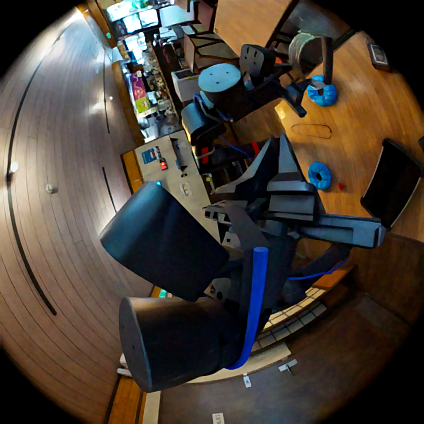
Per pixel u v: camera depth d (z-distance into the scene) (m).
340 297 0.677
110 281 1.289
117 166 2.424
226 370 0.586
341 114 0.197
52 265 0.625
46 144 0.693
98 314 0.862
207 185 2.957
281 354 0.559
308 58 0.373
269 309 0.086
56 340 0.285
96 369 0.385
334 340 0.393
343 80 0.113
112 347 0.734
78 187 1.223
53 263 0.643
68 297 0.645
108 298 1.118
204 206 3.011
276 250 0.075
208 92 0.137
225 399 0.318
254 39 0.248
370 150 0.157
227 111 0.179
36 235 0.543
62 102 0.796
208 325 0.059
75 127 1.176
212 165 0.455
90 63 1.153
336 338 0.396
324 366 0.254
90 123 1.560
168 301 0.068
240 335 0.062
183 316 0.058
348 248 0.267
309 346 0.493
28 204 0.500
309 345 0.504
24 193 0.459
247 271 0.055
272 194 0.080
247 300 0.063
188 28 1.192
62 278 0.677
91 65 1.220
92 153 1.609
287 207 0.069
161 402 0.300
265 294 0.072
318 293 0.760
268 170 0.118
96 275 1.114
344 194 0.313
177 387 0.467
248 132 1.970
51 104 0.609
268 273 0.073
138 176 2.834
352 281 0.716
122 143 2.907
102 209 1.640
